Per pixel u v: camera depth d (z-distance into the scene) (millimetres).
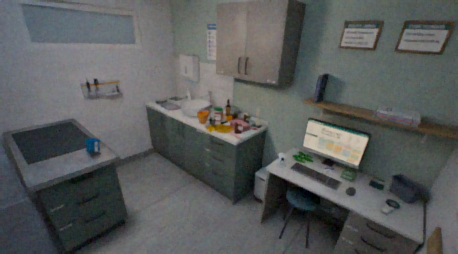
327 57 1852
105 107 2738
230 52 2126
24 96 2125
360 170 1977
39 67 2139
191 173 3018
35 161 1664
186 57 2873
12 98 2065
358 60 1708
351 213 1570
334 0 1684
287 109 2276
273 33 1768
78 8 2240
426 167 1641
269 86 2330
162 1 2847
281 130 2413
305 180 1806
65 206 1657
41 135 2067
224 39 2122
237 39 2021
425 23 1386
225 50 2159
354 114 1659
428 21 1374
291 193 2014
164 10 2907
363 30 1611
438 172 1603
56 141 1973
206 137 2417
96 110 2668
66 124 2333
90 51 2418
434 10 1350
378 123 1758
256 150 2516
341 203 1571
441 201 1330
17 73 2035
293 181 1798
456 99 1416
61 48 2241
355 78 1763
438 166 1592
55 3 2096
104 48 2538
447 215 1158
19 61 2018
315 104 1839
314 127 1958
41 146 1877
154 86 3168
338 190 1704
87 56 2412
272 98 2355
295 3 1688
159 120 3015
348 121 1908
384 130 1746
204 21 2637
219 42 2176
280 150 2512
